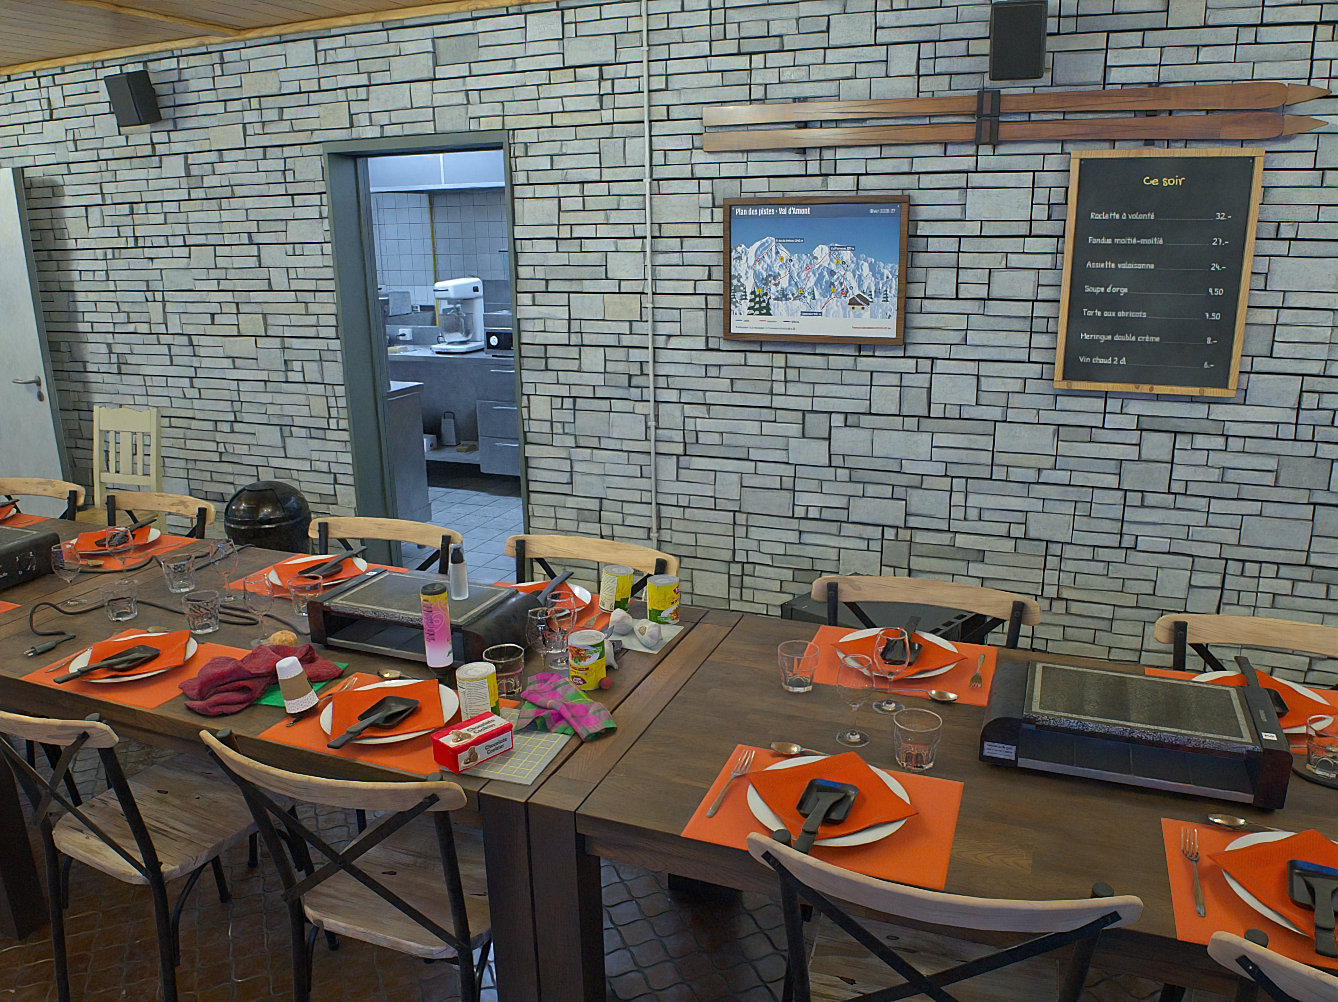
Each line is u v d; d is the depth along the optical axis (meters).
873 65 3.205
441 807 1.530
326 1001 2.194
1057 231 3.137
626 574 2.371
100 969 2.278
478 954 2.344
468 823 1.716
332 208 4.107
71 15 3.589
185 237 4.473
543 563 2.718
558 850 1.623
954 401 3.385
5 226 4.614
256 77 4.088
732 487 3.766
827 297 3.426
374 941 1.756
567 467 4.020
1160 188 2.961
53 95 4.551
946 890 1.382
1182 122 2.884
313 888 1.874
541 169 3.732
